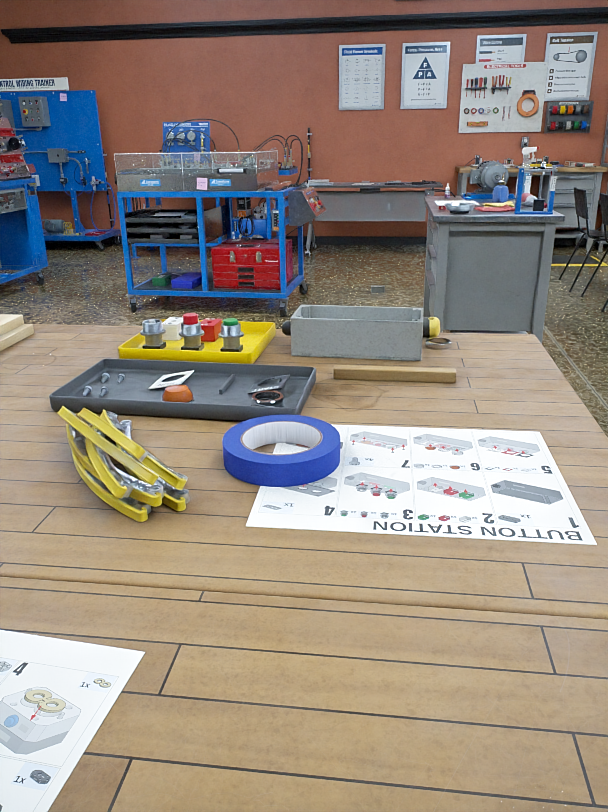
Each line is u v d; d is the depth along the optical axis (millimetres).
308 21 7237
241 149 7893
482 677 391
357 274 6336
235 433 663
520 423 738
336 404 798
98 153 7678
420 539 527
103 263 7106
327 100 7580
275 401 754
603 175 7505
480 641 419
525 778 329
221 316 4879
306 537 532
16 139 5619
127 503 567
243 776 332
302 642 420
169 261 7171
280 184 4818
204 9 7399
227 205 5342
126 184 4728
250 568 494
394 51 7315
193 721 364
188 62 7618
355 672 396
